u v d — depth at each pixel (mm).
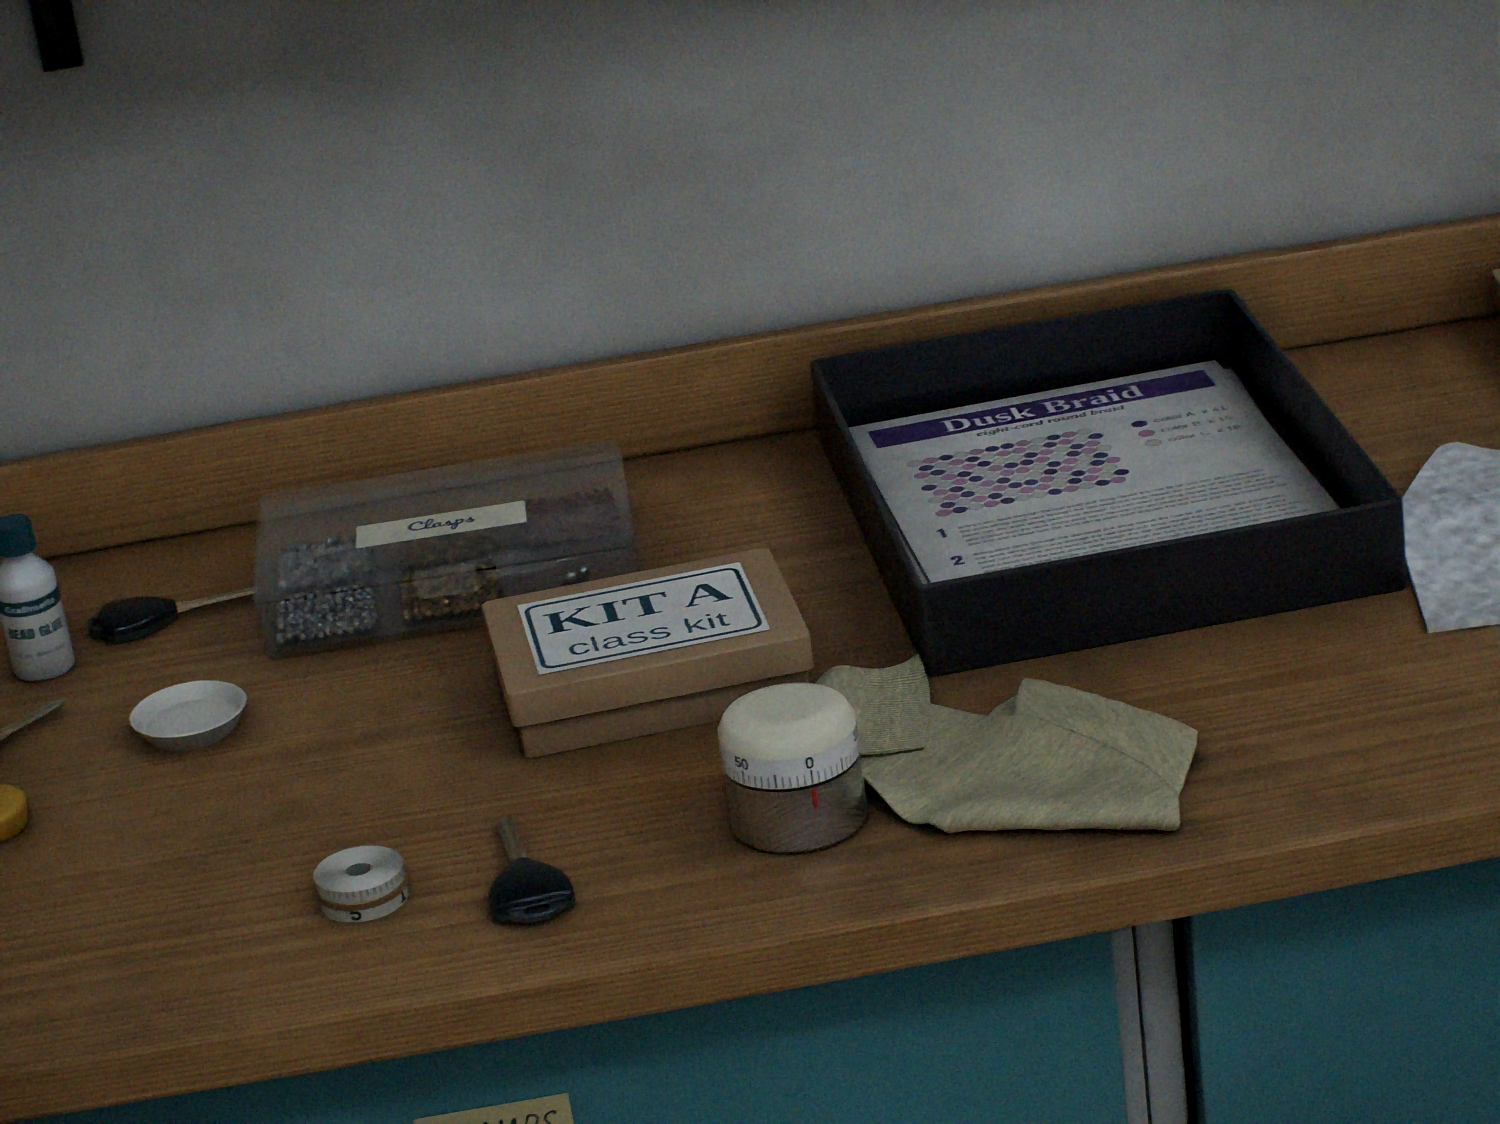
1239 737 1625
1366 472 1764
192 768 1724
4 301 1924
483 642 1812
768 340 1982
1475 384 1955
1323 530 1717
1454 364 1983
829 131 1952
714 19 1915
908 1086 1600
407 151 1922
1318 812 1554
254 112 1900
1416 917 1601
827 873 1560
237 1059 1505
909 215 1979
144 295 1934
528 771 1680
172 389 1960
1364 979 1611
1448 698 1633
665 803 1635
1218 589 1721
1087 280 2003
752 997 1568
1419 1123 1651
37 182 1898
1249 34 1962
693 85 1929
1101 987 1592
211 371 1959
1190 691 1671
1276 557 1719
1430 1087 1643
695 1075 1581
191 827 1669
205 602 1883
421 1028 1511
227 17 1875
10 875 1646
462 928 1554
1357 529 1719
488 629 1737
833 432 1918
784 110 1943
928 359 1980
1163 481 1858
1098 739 1618
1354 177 2007
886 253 1987
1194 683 1678
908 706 1682
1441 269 2022
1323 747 1606
